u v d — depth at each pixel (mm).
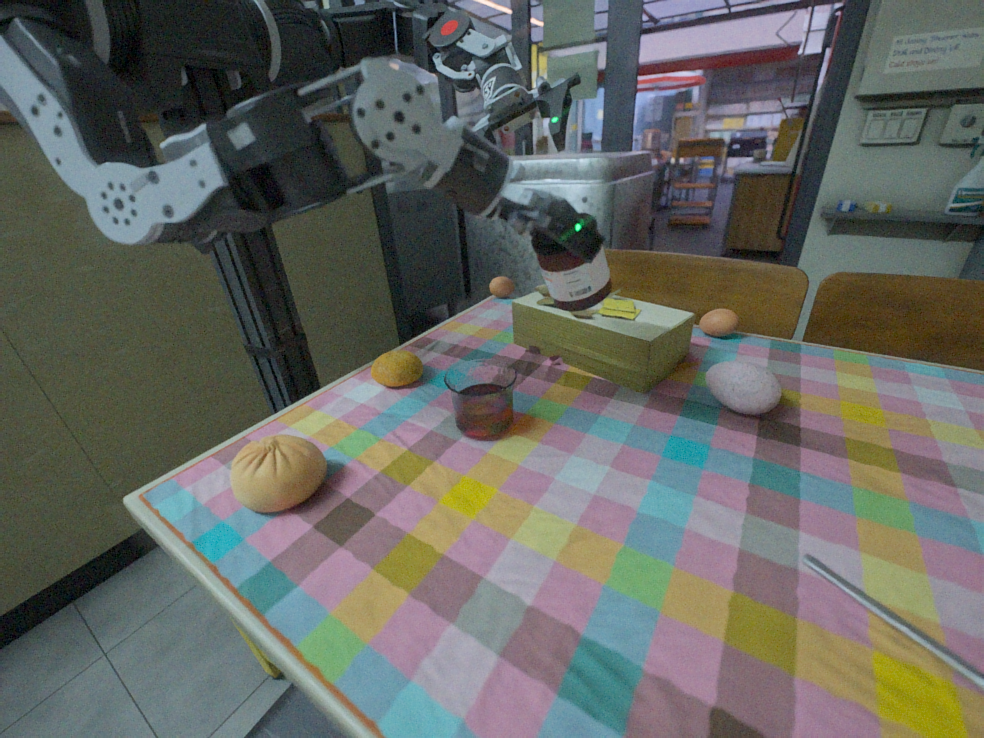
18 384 927
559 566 318
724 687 241
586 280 398
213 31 429
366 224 1645
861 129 1641
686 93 9996
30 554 1005
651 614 282
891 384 513
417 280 2443
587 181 1623
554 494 384
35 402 958
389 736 230
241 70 462
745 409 453
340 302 1624
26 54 296
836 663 248
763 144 8791
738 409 459
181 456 1258
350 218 1577
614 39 2001
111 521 1138
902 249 1730
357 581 316
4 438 926
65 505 1045
